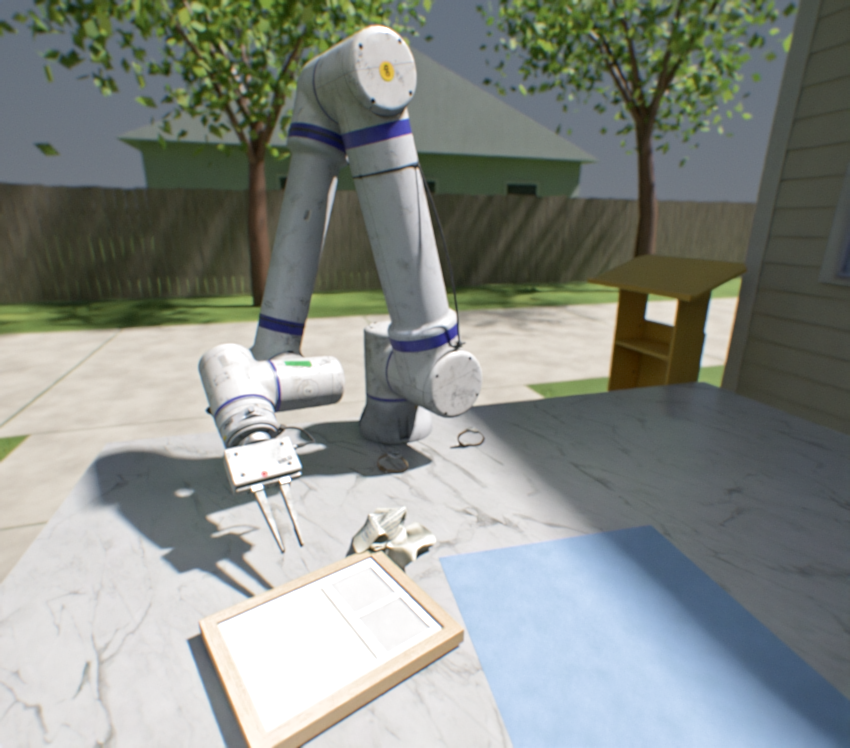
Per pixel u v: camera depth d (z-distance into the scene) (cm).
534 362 483.8
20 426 328.0
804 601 75.8
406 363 109.7
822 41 195.0
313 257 103.6
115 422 335.5
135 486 106.9
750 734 56.2
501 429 137.8
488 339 574.0
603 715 58.0
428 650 63.2
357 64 81.3
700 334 229.5
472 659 65.5
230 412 83.3
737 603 75.2
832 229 195.1
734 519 96.5
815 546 88.7
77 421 336.7
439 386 108.2
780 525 94.7
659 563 84.0
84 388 401.6
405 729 56.3
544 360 490.9
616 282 240.4
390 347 121.2
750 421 144.1
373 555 81.2
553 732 56.1
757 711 58.8
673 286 218.4
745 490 107.0
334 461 119.0
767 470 115.7
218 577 80.1
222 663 61.0
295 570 81.9
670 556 85.8
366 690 58.0
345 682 59.1
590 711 58.5
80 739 55.3
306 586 74.6
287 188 100.8
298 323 105.3
